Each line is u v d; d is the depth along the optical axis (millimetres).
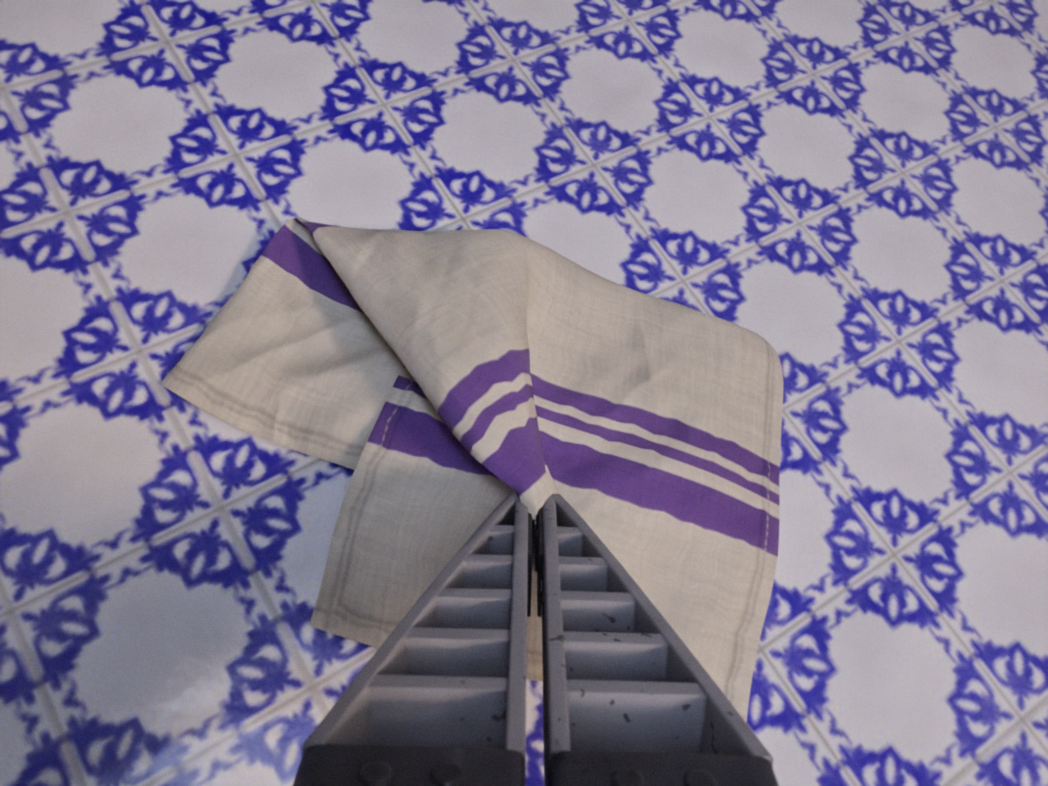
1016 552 306
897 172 377
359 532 257
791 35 404
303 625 258
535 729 256
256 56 348
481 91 359
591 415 281
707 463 279
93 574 255
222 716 244
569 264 308
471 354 245
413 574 248
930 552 301
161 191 314
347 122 341
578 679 152
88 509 262
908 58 410
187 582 258
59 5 343
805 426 315
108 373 282
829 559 294
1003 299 355
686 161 361
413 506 251
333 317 295
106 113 325
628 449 274
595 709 150
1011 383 338
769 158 369
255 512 270
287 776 240
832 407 320
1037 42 430
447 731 152
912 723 274
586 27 385
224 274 304
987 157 390
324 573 260
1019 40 428
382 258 275
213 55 345
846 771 265
